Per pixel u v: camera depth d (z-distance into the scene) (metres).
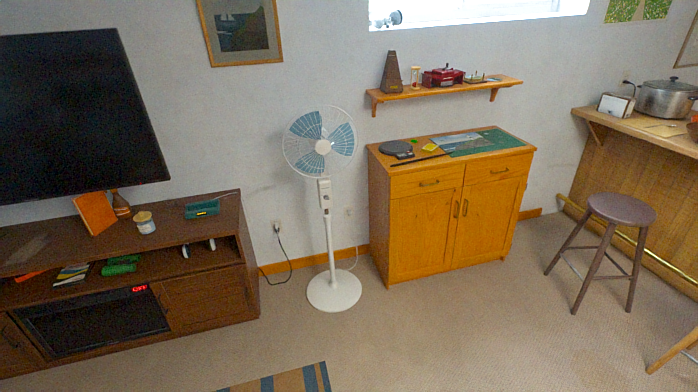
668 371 1.726
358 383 1.745
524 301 2.142
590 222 2.695
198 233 1.689
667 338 1.882
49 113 1.320
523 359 1.815
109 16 1.508
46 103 1.301
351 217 2.298
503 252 2.364
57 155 1.399
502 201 2.133
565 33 2.127
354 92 1.964
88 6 1.473
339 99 1.962
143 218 1.663
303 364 1.847
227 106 1.823
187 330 1.942
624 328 1.947
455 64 2.040
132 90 1.354
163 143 1.831
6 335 1.658
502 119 2.324
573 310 2.028
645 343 1.862
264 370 1.828
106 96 1.341
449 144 2.054
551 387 1.685
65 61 1.253
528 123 2.398
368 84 1.962
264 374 1.809
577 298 1.999
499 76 2.088
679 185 2.062
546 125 2.448
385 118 2.095
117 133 1.416
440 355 1.856
